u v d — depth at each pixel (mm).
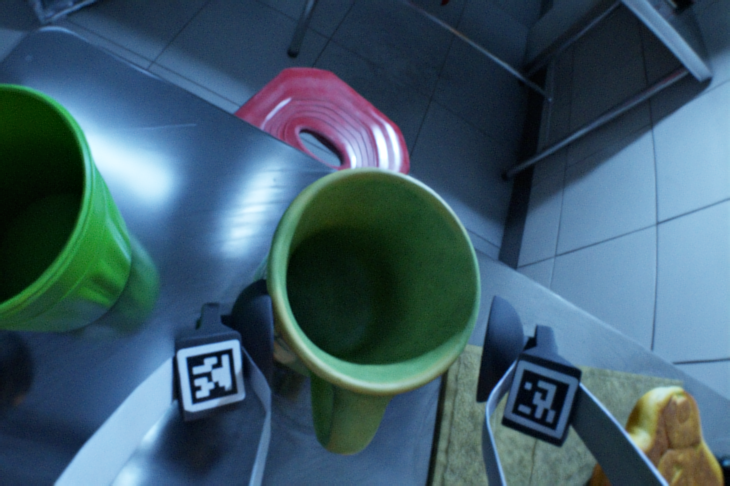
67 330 166
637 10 664
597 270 850
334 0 1313
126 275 189
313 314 224
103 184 136
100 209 127
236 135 243
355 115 651
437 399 245
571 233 990
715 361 510
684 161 730
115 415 69
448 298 172
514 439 253
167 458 179
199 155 230
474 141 1365
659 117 846
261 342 124
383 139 659
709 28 763
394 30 1378
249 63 1113
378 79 1279
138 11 1021
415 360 157
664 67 883
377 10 1377
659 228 732
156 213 212
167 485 175
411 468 226
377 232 197
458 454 235
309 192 147
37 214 181
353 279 239
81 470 54
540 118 1403
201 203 223
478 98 1440
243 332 127
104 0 981
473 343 266
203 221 221
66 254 105
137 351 189
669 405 267
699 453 255
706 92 727
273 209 239
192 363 101
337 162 1133
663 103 847
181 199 219
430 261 183
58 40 212
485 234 1267
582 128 1043
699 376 524
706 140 690
